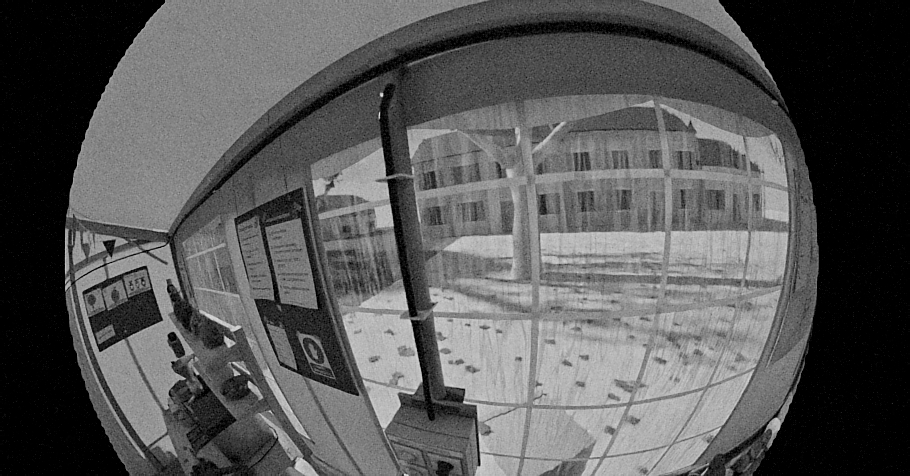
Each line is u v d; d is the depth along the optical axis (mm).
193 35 126
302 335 655
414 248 388
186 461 460
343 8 230
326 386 747
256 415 825
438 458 376
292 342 699
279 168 537
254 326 847
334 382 669
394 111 334
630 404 372
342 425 815
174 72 172
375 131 419
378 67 253
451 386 507
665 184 266
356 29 284
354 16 253
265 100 410
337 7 225
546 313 397
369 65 314
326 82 361
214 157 570
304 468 502
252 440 749
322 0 201
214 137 470
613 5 163
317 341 630
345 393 714
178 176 580
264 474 628
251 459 690
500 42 292
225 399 638
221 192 700
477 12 244
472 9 244
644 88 232
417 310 415
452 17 258
